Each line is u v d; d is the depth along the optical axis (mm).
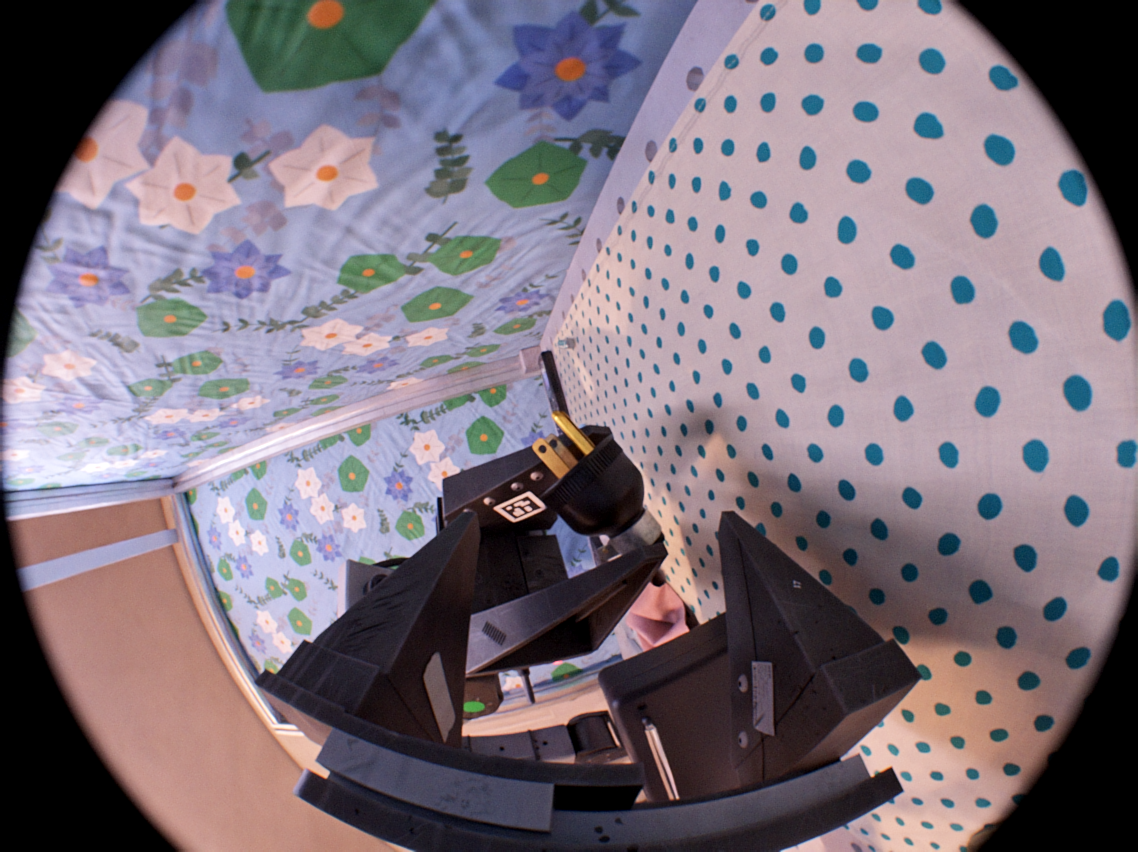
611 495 121
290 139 69
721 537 117
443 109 94
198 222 71
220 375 211
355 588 145
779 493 126
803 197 71
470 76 81
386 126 91
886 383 68
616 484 122
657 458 240
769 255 95
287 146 72
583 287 284
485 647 116
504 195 173
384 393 542
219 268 108
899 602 68
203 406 242
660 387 207
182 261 81
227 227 88
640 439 261
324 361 312
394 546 572
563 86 98
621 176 163
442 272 242
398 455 581
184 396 197
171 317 106
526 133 125
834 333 82
